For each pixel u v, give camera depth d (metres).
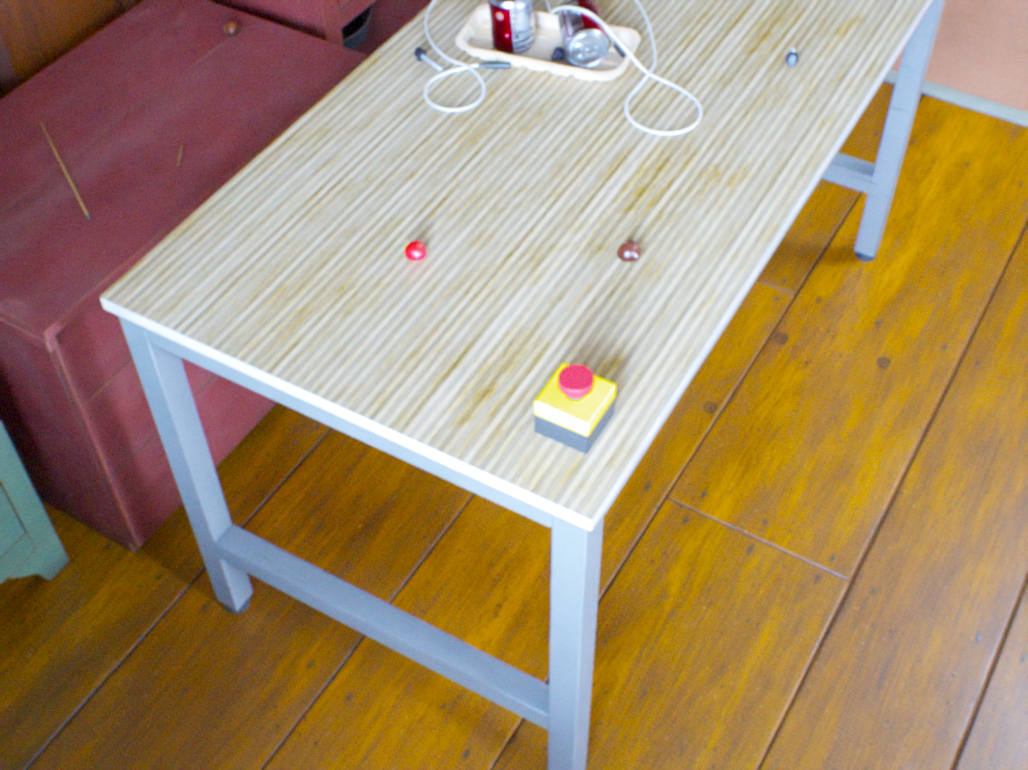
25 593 2.157
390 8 2.640
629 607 2.127
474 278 1.597
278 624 2.111
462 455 1.406
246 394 2.294
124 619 2.121
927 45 2.283
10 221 1.899
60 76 2.155
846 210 2.808
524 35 1.900
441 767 1.938
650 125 1.807
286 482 2.314
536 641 2.085
